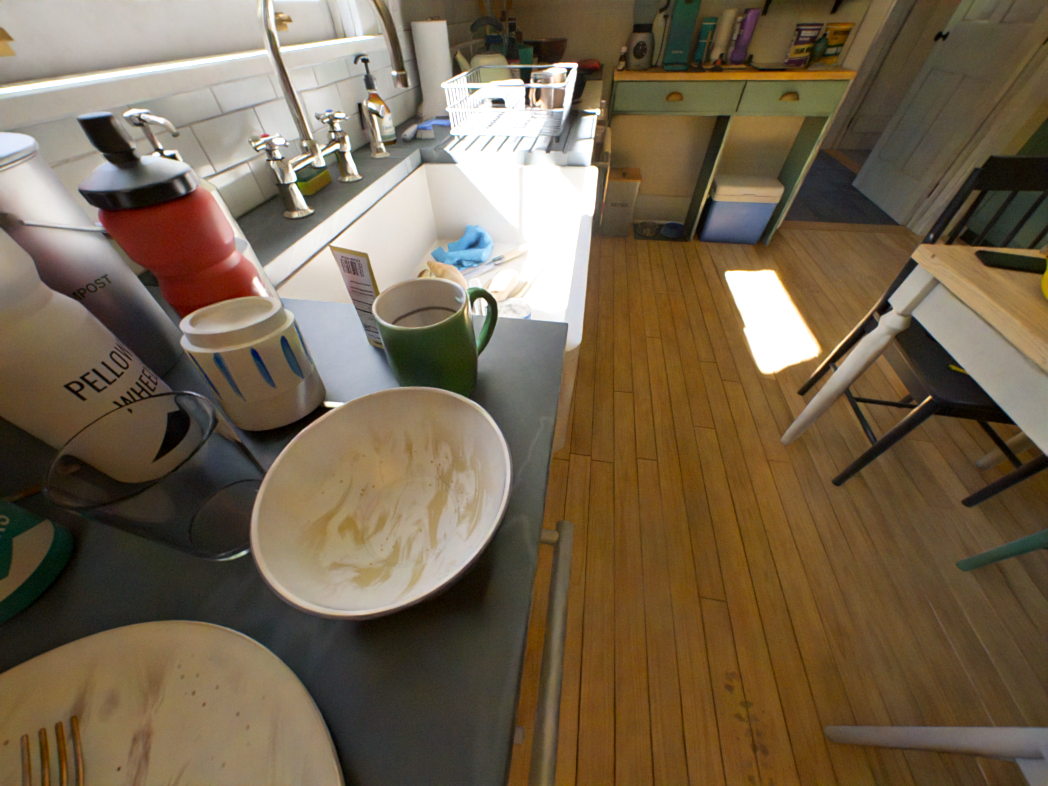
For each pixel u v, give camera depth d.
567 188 0.972
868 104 3.635
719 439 1.401
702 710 0.869
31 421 0.228
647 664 0.935
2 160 0.253
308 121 0.804
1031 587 1.028
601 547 1.135
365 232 0.770
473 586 0.235
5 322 0.201
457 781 0.176
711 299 2.051
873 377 1.605
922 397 0.995
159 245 0.263
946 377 0.972
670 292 2.111
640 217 2.768
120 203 0.243
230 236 0.298
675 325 1.897
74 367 0.227
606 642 0.966
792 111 1.947
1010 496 1.214
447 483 0.274
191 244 0.272
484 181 0.997
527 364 0.379
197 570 0.246
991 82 2.122
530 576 0.238
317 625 0.222
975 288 0.738
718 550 1.119
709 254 2.411
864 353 1.034
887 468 1.297
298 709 0.173
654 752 0.822
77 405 0.234
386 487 0.275
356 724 0.191
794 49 1.898
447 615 0.224
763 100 1.936
